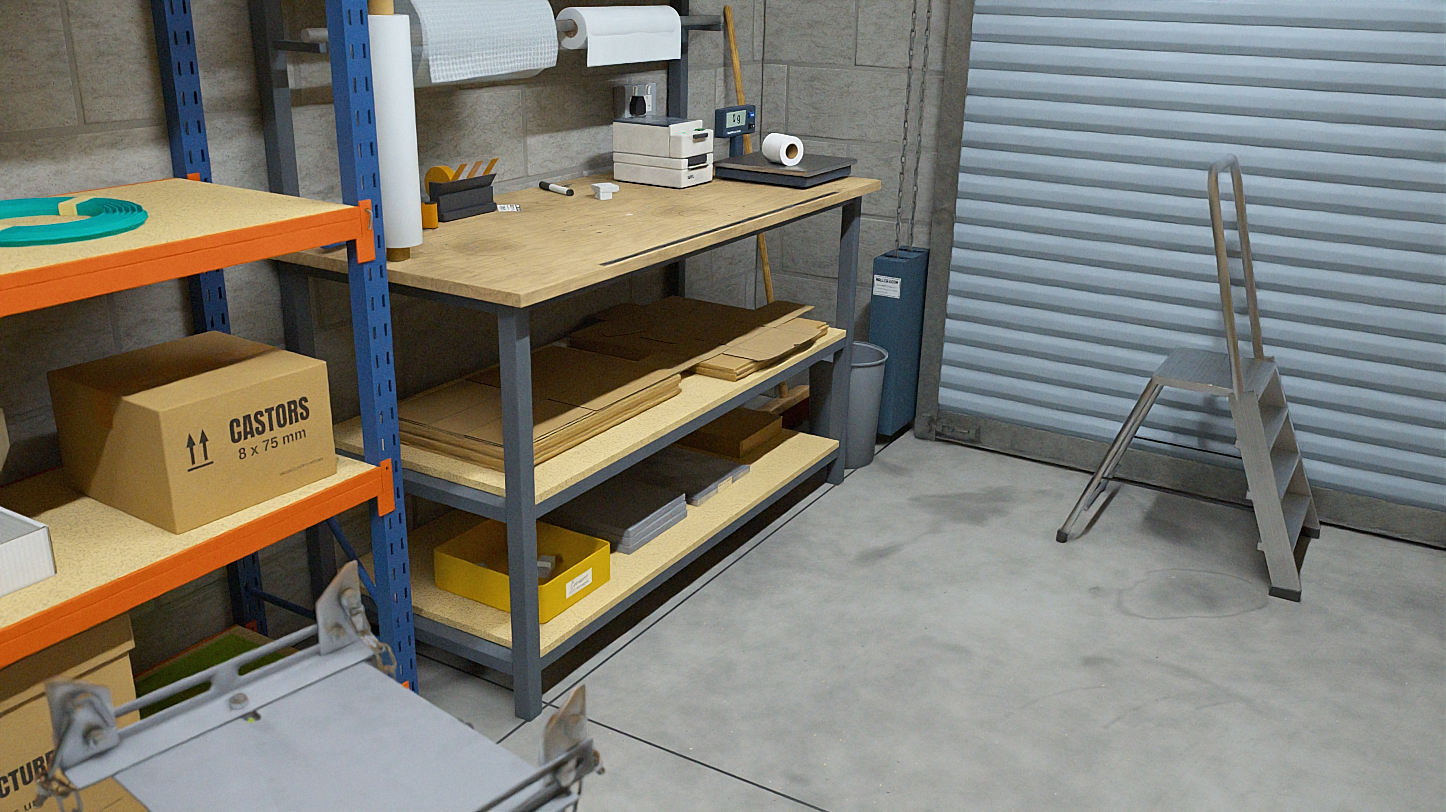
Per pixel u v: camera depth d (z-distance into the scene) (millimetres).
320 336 2518
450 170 2632
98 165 2029
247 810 981
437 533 2844
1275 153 3155
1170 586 2985
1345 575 3064
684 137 2981
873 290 3655
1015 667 2617
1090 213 3449
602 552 2595
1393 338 3144
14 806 1667
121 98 2040
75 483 1950
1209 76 3179
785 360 3080
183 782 1013
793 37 3796
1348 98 3034
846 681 2549
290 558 2567
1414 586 3017
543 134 3008
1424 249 3048
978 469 3662
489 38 2532
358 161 1914
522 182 2977
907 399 3837
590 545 2651
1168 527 3307
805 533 3215
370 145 1945
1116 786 2239
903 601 2880
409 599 2224
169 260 1655
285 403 1933
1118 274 3452
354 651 1205
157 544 1792
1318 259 3171
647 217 2679
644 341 3086
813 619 2789
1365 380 3198
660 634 2709
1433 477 3184
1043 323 3600
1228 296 2843
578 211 2724
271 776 1023
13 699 1628
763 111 3923
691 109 3568
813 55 3780
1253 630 2792
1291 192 3157
